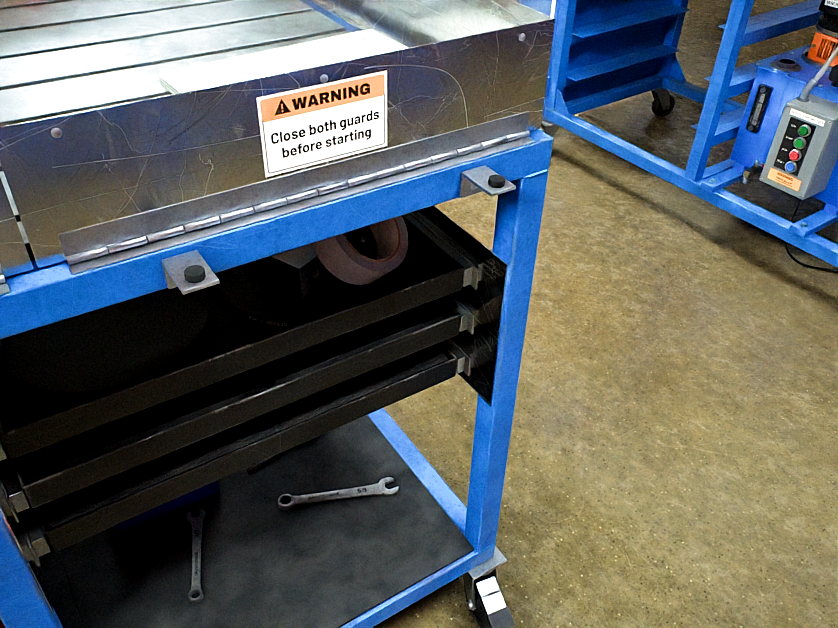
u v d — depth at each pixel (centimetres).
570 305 199.8
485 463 107.8
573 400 171.9
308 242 68.2
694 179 219.3
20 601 72.6
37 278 57.2
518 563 138.6
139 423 83.2
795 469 157.7
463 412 168.2
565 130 284.7
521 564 138.4
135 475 85.3
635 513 147.9
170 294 91.2
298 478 131.0
